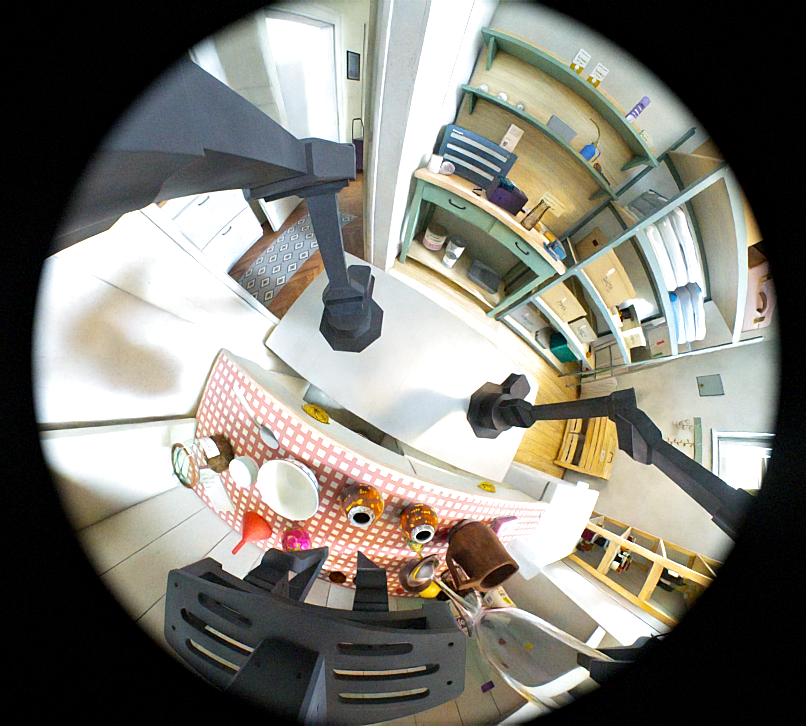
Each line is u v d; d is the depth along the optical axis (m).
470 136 0.379
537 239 0.637
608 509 0.551
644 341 0.522
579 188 0.370
